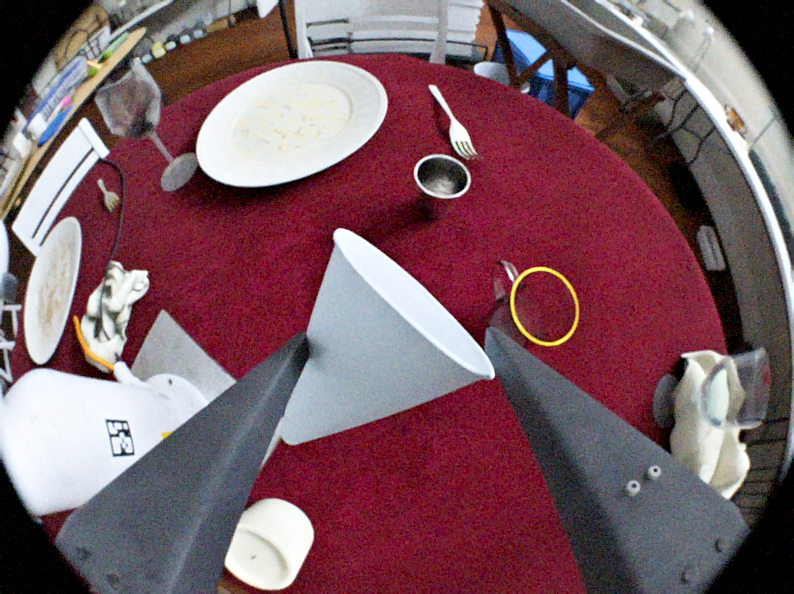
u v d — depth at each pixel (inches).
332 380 4.96
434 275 12.21
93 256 11.95
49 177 15.02
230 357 10.96
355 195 13.15
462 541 9.20
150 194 13.14
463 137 14.26
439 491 9.86
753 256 38.74
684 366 10.80
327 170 13.53
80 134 16.43
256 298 11.68
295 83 15.17
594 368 11.32
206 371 10.27
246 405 3.16
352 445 10.28
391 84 15.58
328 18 23.73
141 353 10.23
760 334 36.16
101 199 13.15
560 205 13.57
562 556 8.73
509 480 9.99
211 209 12.83
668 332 11.91
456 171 11.61
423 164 11.35
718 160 45.43
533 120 15.27
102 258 11.93
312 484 9.75
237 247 12.29
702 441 8.22
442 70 16.10
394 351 4.27
